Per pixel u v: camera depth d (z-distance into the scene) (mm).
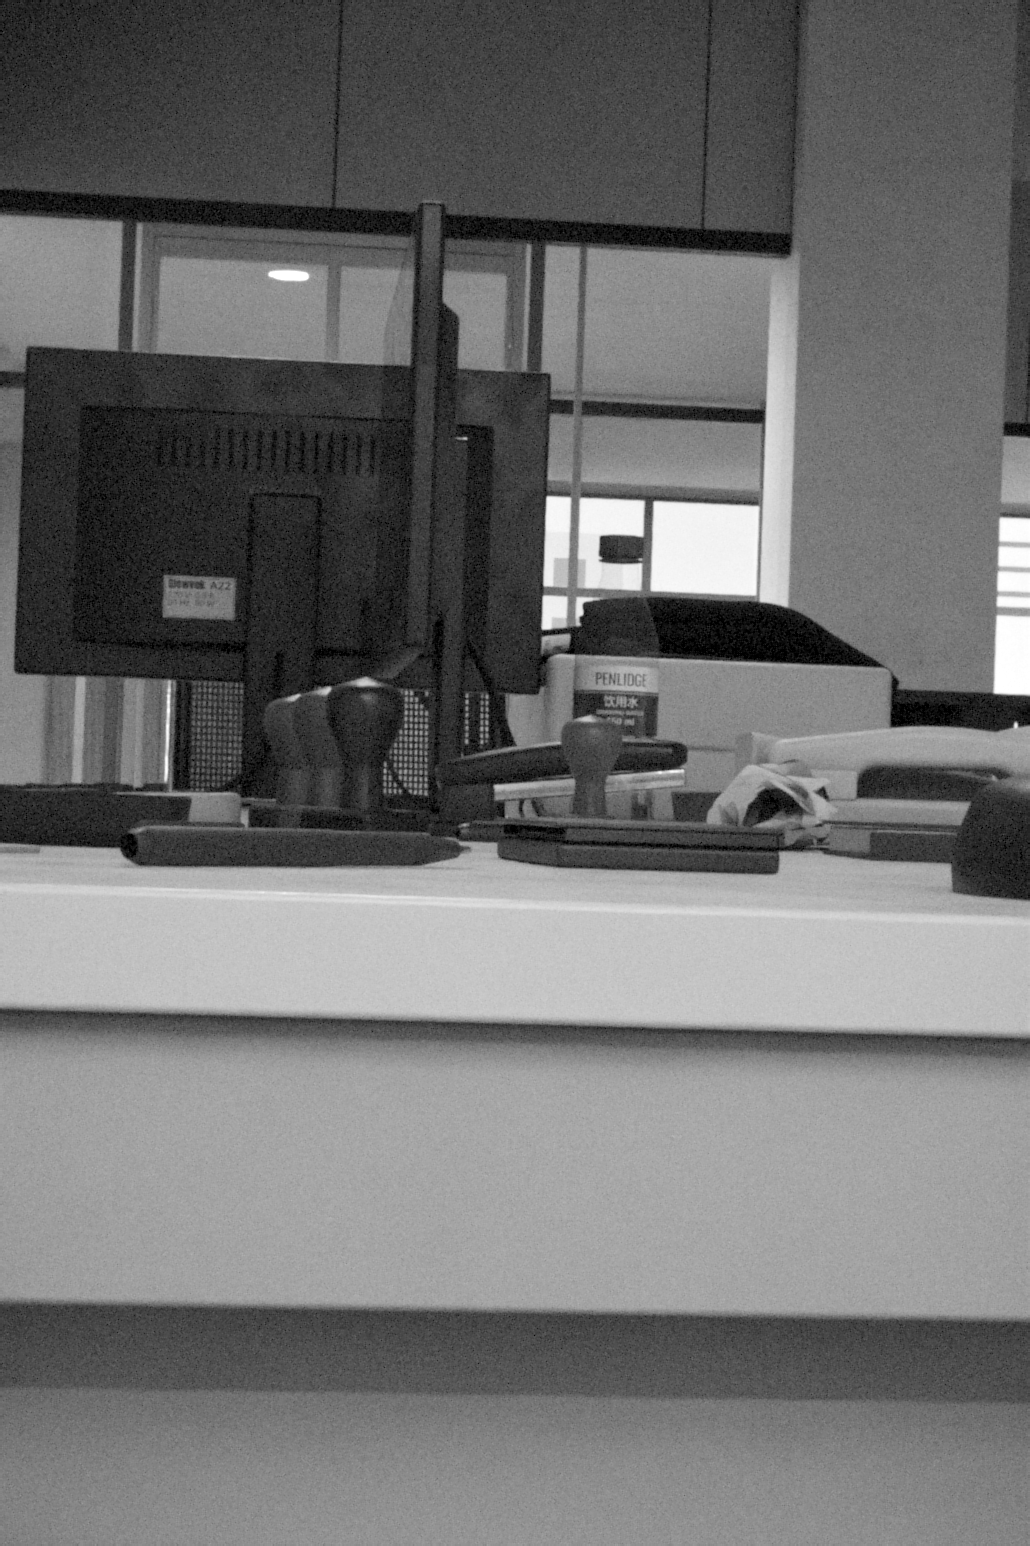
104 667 2259
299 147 8673
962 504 8718
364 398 2282
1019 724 8568
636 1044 545
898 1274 550
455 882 635
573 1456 591
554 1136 543
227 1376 584
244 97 8658
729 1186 547
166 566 2247
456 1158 541
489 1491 589
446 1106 541
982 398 8728
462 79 8726
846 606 8677
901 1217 550
